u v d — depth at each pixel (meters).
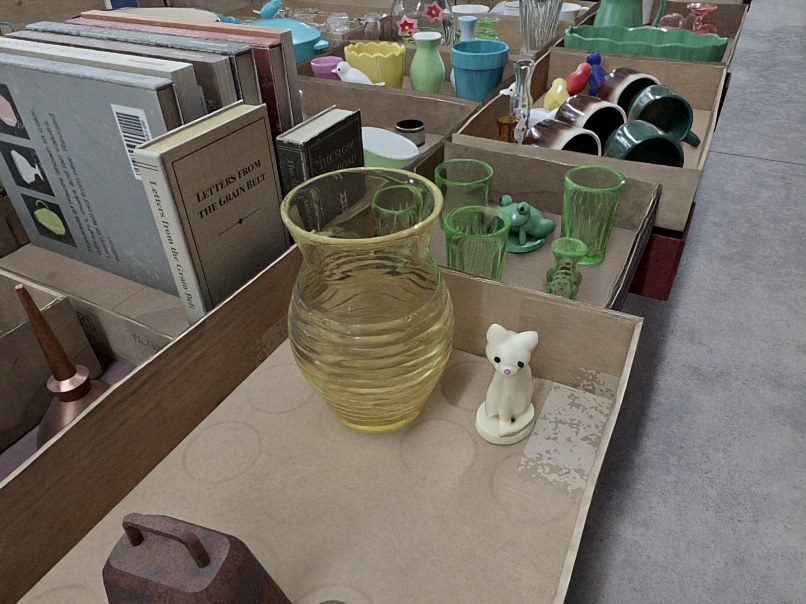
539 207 0.698
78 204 0.572
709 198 2.383
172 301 0.574
